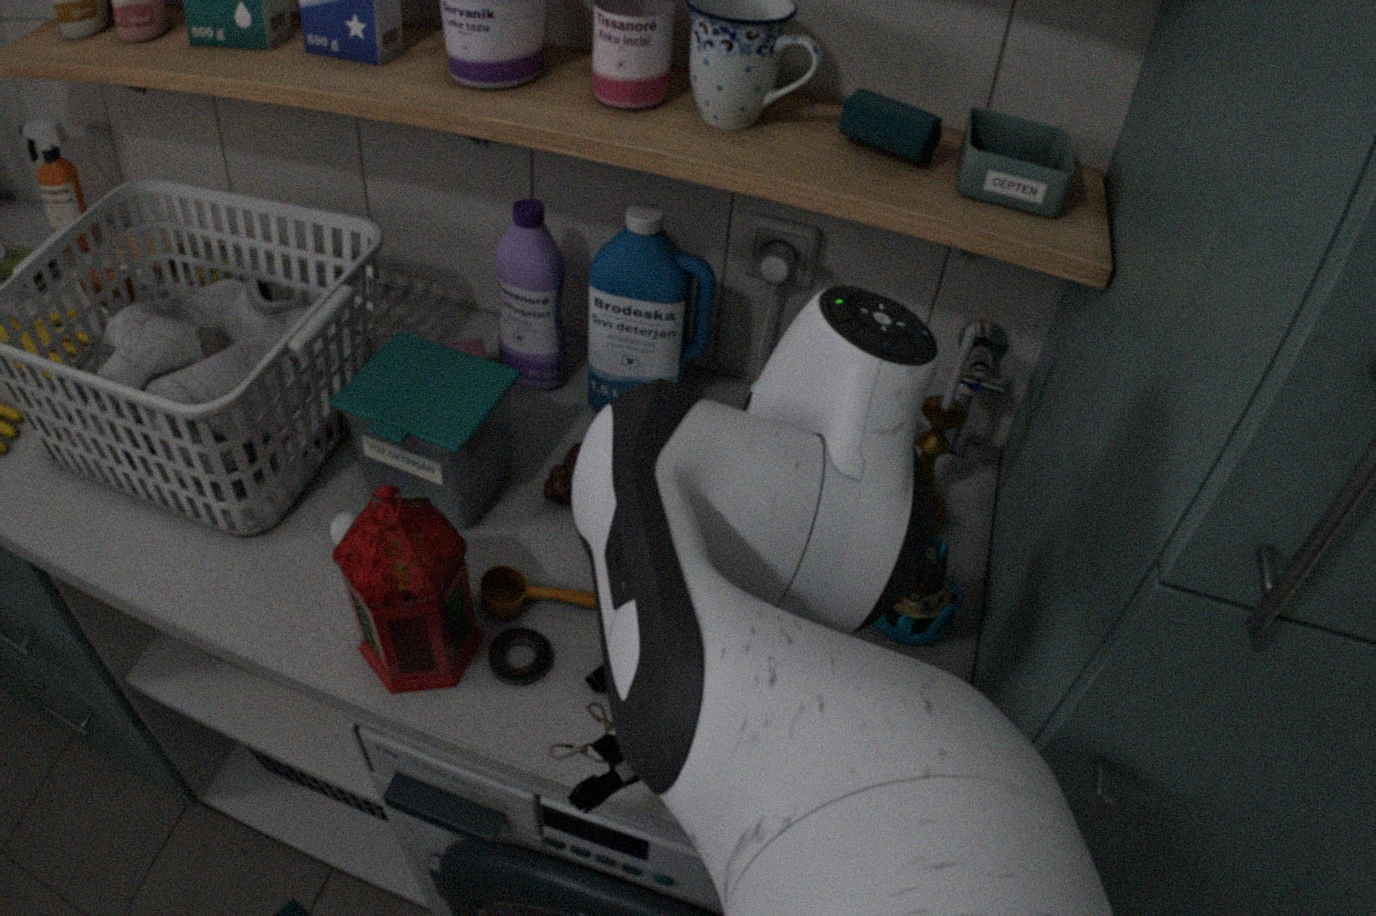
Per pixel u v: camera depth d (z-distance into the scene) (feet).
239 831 5.333
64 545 3.170
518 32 2.892
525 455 3.703
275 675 2.965
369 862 5.001
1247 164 1.608
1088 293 2.919
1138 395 2.080
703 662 0.991
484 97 2.987
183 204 4.469
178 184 3.631
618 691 1.126
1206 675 1.767
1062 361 3.095
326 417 3.469
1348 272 1.149
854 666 0.960
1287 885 2.223
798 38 2.676
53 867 4.888
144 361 3.188
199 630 3.002
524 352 3.830
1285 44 1.453
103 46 3.320
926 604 3.150
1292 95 1.401
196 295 3.750
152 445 3.196
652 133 2.875
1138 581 1.747
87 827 5.141
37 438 3.529
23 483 3.352
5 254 4.414
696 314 3.553
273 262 4.480
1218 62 1.889
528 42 2.947
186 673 4.295
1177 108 2.214
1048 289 3.406
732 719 0.945
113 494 3.369
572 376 4.045
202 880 5.062
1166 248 2.100
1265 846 2.118
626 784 2.432
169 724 4.667
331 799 5.241
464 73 2.986
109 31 3.443
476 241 4.082
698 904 3.299
